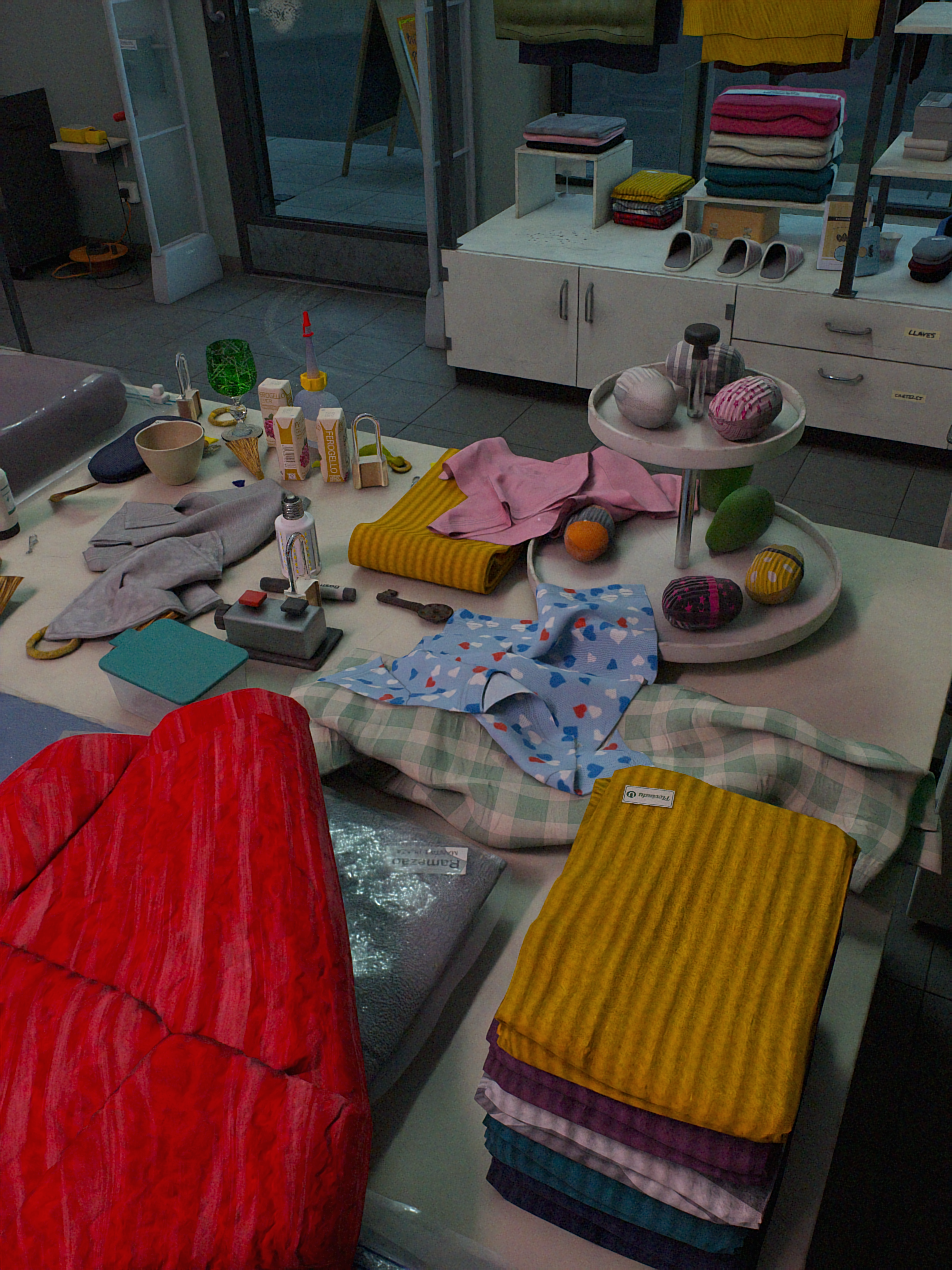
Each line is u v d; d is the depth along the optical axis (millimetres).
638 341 3310
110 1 3897
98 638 1323
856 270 3083
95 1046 724
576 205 3794
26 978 781
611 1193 693
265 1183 640
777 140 3149
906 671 1222
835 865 746
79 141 4620
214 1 4168
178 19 4275
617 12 3042
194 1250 608
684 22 2994
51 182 4770
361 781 1107
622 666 1211
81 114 4734
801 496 3043
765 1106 605
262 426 1794
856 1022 866
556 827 993
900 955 1799
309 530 1384
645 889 727
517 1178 745
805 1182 765
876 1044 1669
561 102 3875
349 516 1544
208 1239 613
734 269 3148
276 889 820
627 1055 633
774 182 3216
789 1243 732
